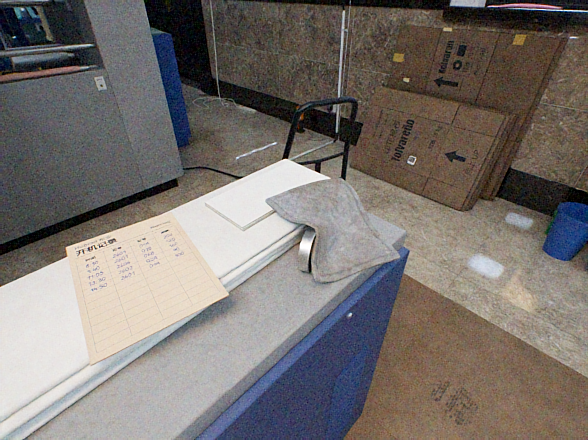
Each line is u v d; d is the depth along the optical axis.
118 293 0.377
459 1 1.786
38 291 0.381
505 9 1.597
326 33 2.454
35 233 1.675
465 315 1.313
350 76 2.461
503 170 1.904
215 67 3.682
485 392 1.064
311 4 2.442
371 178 2.256
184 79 4.581
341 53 2.407
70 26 1.690
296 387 0.429
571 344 1.213
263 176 0.593
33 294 0.377
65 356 0.314
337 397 0.602
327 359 0.475
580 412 1.015
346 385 0.603
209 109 3.505
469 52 1.808
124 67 1.628
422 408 1.024
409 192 2.104
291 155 2.559
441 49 1.903
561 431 0.972
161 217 0.500
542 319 1.304
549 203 1.862
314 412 0.550
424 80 2.032
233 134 2.918
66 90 1.498
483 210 1.937
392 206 1.970
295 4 2.545
